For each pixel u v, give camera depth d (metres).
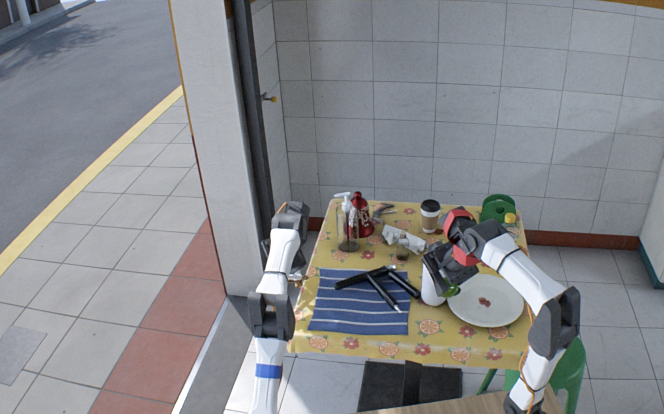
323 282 1.565
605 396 1.965
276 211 2.684
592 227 2.721
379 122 2.620
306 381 2.167
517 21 2.203
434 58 2.380
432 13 2.262
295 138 2.757
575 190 2.619
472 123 2.530
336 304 1.483
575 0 2.089
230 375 2.208
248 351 2.323
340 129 2.681
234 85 1.989
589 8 2.094
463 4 2.211
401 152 2.691
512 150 2.566
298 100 2.630
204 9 1.832
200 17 1.852
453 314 1.423
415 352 1.345
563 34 2.189
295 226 1.245
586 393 1.991
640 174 2.487
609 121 2.371
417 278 1.559
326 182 2.877
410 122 2.588
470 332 1.362
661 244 2.378
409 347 1.339
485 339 1.337
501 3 2.173
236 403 2.081
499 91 2.408
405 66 2.429
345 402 2.066
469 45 2.312
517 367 1.310
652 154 2.411
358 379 2.162
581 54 2.221
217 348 2.343
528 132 2.494
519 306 1.405
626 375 2.039
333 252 1.686
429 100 2.503
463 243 1.092
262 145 2.140
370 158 2.745
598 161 2.501
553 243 2.828
